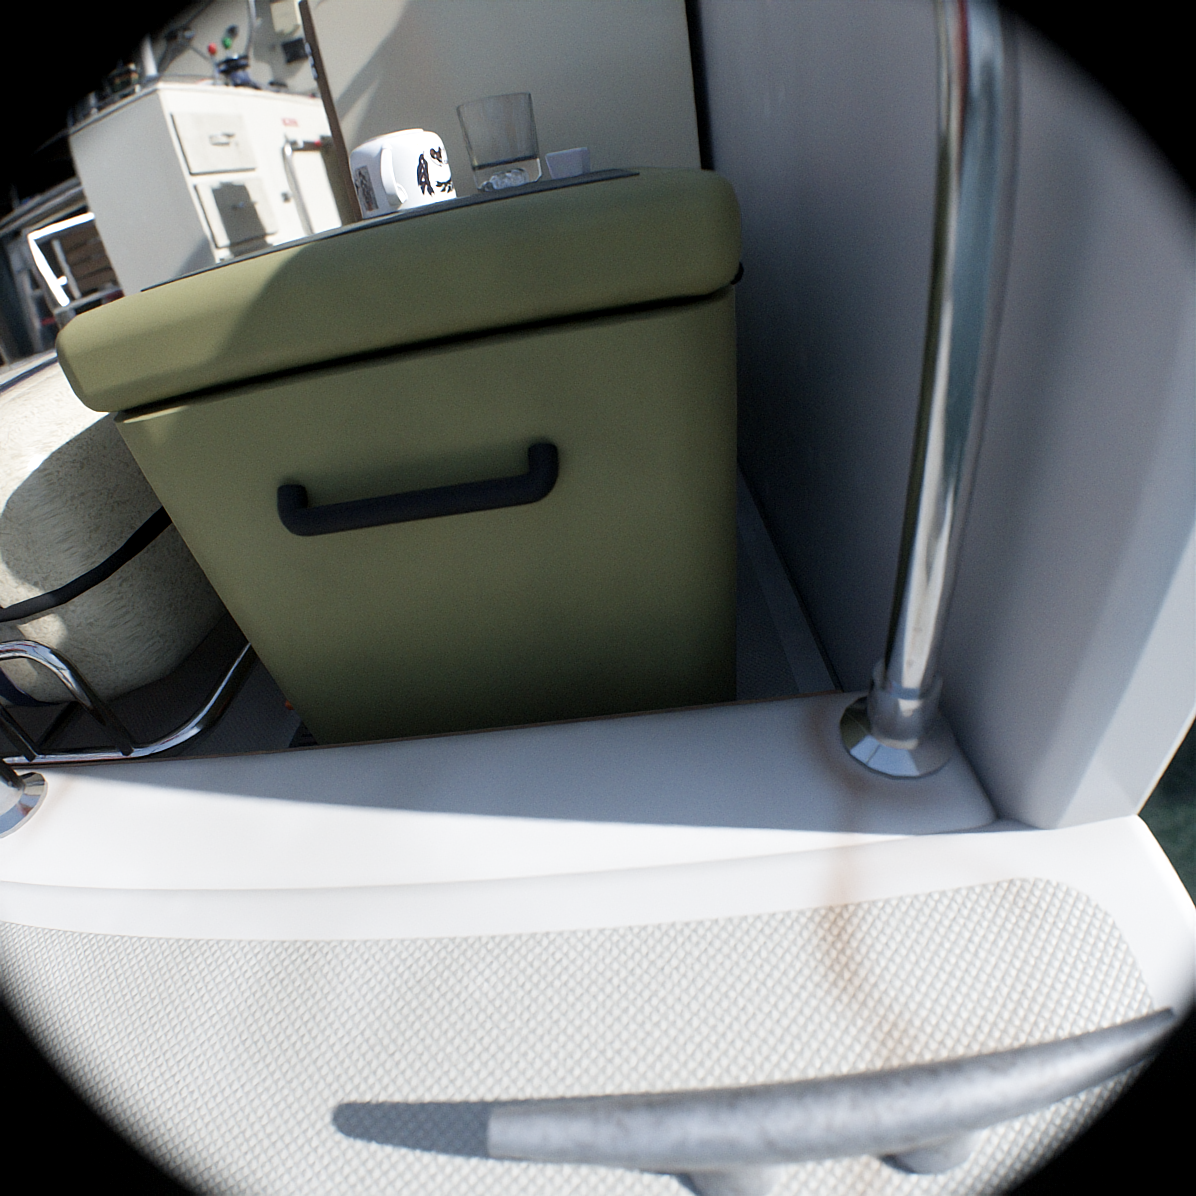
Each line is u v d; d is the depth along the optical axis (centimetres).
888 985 23.4
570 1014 24.6
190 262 166.6
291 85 240.4
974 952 23.7
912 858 27.7
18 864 34.4
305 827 34.5
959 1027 21.6
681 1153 16.4
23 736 49.8
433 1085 23.0
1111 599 20.5
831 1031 22.5
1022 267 22.3
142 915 30.8
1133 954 21.9
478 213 28.2
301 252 29.2
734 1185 18.2
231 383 33.8
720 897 27.9
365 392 32.3
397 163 56.9
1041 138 19.1
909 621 27.6
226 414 32.8
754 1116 16.7
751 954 25.5
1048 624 24.4
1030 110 19.2
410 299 29.6
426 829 33.3
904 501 37.9
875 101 31.5
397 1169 20.5
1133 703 22.2
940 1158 17.6
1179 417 16.3
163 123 144.0
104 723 47.5
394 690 45.8
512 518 37.0
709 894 28.1
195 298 29.4
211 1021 25.8
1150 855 25.2
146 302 29.8
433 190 59.7
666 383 32.3
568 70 74.4
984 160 16.8
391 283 29.1
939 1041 21.4
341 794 36.2
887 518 41.1
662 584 40.1
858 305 40.3
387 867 31.8
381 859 32.2
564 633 42.5
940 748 31.4
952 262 19.0
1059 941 23.2
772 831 30.1
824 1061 21.7
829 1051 21.9
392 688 45.7
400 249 28.5
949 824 28.9
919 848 28.1
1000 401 25.7
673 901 28.1
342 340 30.9
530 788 34.5
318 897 30.9
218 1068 24.0
